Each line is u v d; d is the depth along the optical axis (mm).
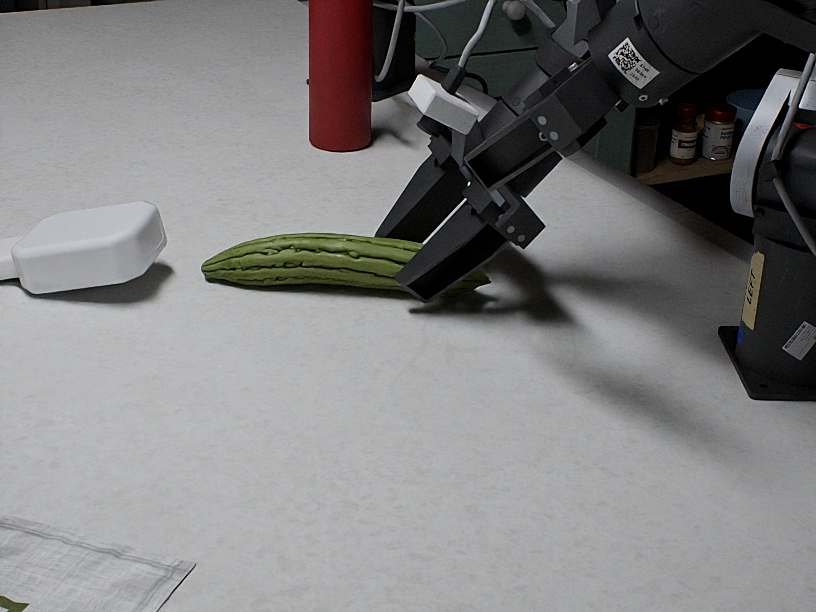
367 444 738
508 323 878
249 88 1331
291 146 1179
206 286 914
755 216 782
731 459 736
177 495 688
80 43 1462
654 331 874
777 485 714
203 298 897
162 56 1425
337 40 1124
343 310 888
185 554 643
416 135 1216
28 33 1492
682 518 683
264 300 898
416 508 684
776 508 694
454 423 761
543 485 707
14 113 1237
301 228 1012
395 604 614
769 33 660
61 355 819
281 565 638
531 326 875
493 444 742
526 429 758
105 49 1443
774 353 802
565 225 1034
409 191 929
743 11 656
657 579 637
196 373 804
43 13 1575
